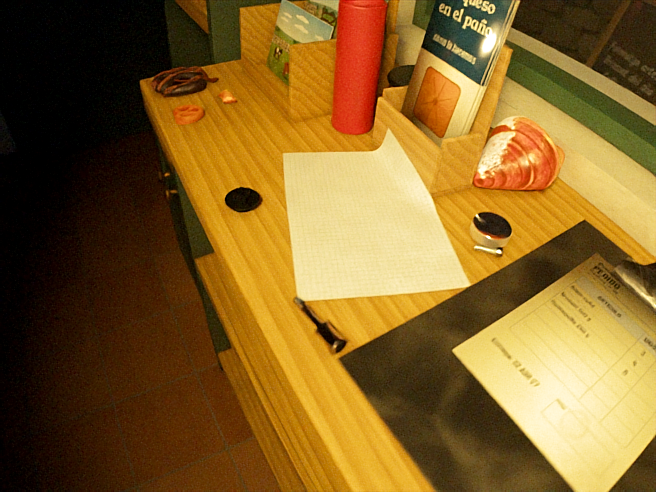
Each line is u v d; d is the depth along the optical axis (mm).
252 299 354
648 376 313
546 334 340
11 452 998
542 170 442
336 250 398
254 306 350
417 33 721
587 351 330
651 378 312
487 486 255
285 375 314
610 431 281
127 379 1192
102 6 1612
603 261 405
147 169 1885
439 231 424
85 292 1394
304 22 550
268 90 583
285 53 598
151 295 1409
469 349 328
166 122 539
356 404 297
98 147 1996
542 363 321
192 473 1026
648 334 343
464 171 451
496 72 383
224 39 668
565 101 540
